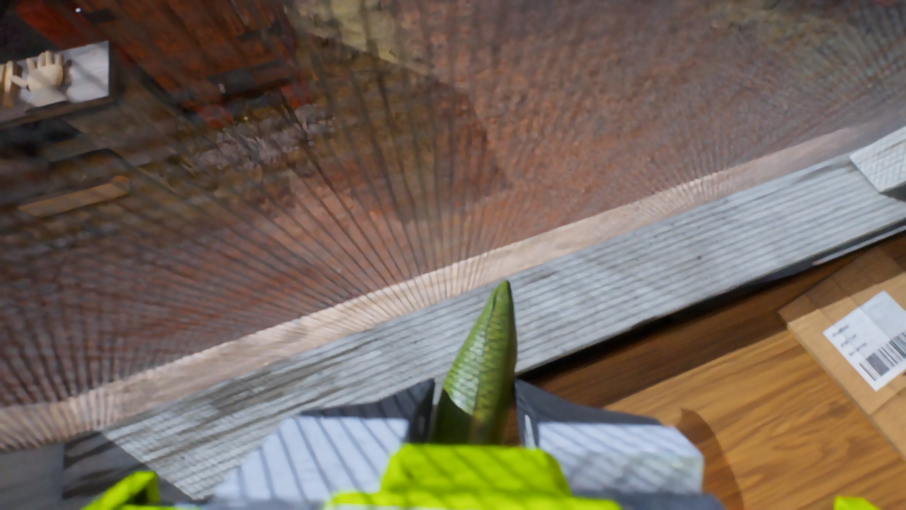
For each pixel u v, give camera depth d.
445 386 0.144
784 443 0.230
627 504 0.074
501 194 1.287
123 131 1.183
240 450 0.196
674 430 0.085
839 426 0.234
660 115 1.422
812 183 0.259
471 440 0.126
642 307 0.225
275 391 0.207
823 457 0.227
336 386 0.208
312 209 1.266
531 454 0.061
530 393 0.123
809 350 0.250
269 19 1.092
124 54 1.438
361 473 0.072
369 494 0.054
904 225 1.230
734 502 0.218
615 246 0.241
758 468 0.225
